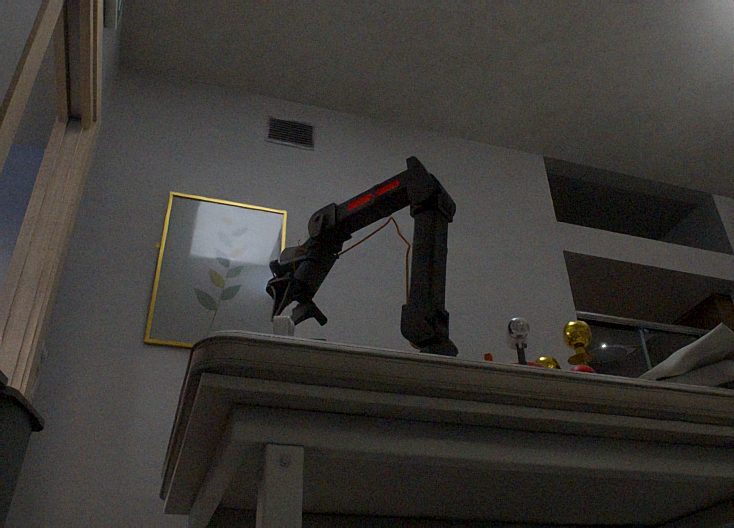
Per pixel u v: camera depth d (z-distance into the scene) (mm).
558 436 1038
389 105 3517
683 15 3093
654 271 3701
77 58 2438
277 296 1338
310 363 915
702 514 1469
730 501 1404
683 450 1097
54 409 2331
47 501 2174
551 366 1672
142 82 3236
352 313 2913
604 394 1038
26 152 3531
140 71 3269
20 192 3398
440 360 977
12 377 2081
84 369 2436
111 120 3061
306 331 2799
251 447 906
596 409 1029
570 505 1421
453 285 3163
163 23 3063
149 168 2986
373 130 3545
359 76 3353
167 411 2450
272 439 900
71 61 2448
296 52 3221
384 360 952
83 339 2493
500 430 1013
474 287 3196
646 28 3150
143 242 2784
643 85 3441
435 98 3484
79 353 2461
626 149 3832
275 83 3375
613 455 1050
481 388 976
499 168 3690
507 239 3426
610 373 4558
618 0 3022
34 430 1901
